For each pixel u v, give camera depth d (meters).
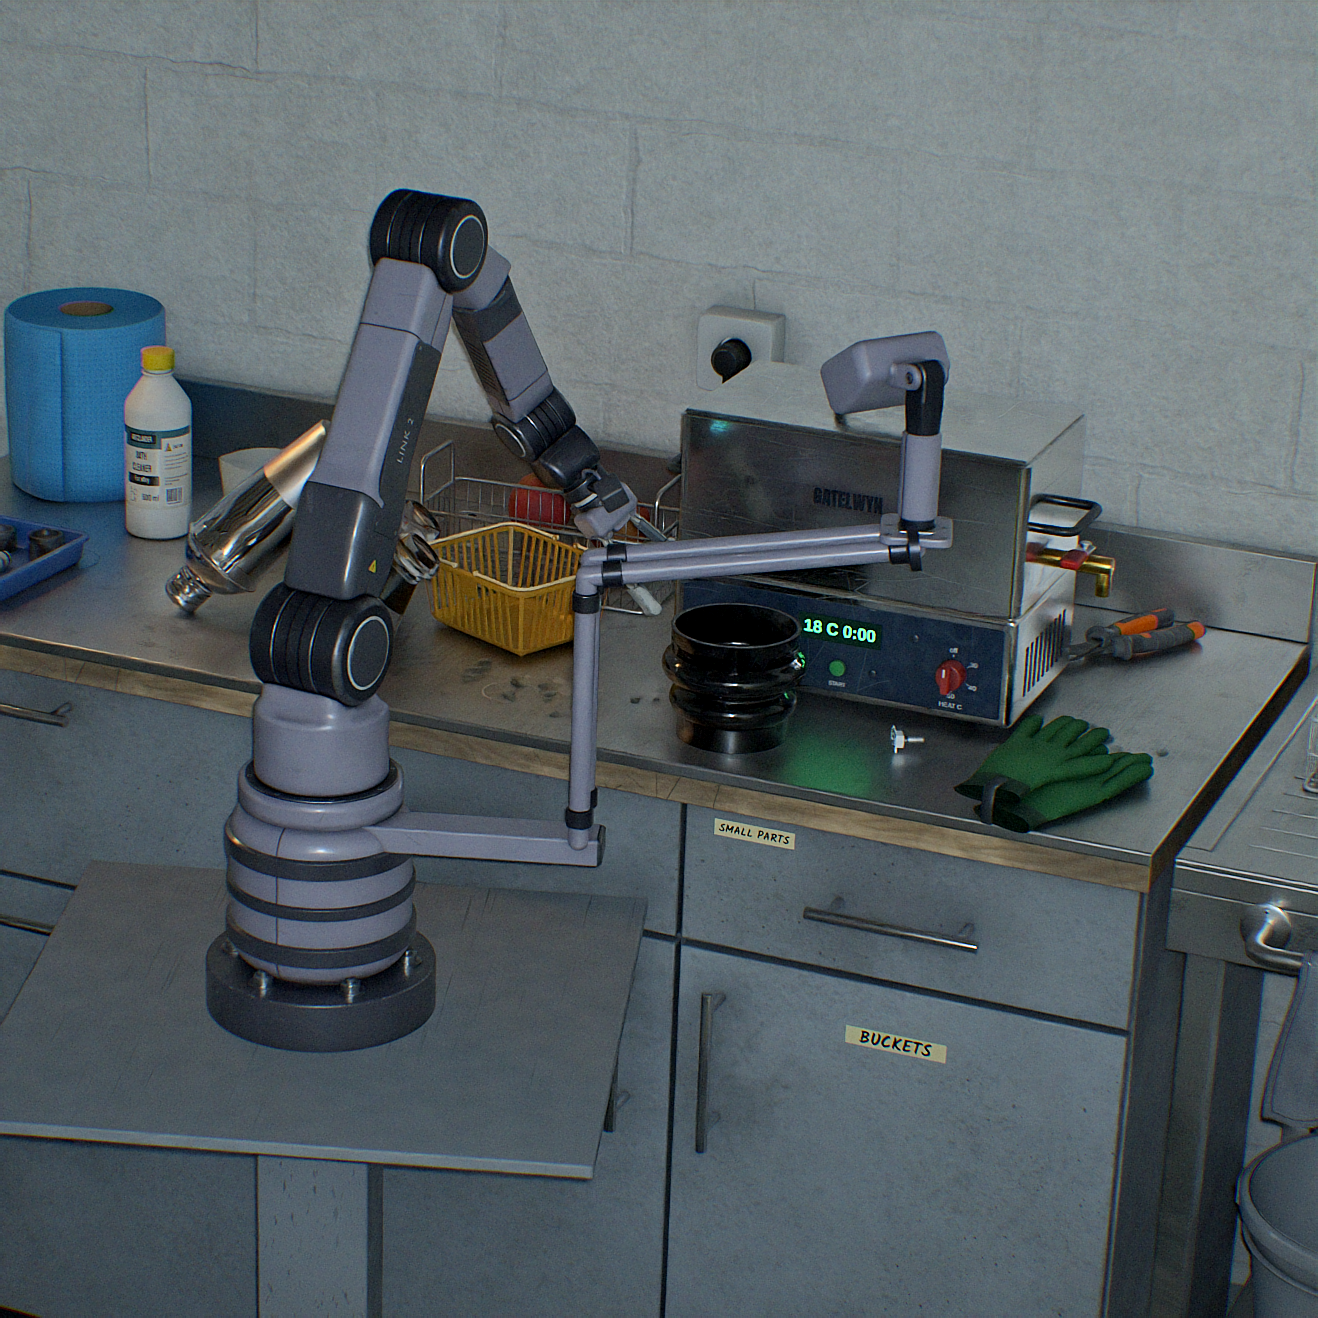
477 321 3.313
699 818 3.525
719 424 3.577
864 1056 3.536
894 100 3.860
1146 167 3.775
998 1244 3.543
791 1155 3.603
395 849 3.221
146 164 4.241
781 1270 3.650
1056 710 3.648
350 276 4.182
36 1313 4.056
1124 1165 3.496
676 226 4.004
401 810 3.262
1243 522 3.854
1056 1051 3.452
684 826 3.547
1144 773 3.461
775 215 3.954
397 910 3.259
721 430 3.578
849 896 3.487
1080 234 3.826
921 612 3.555
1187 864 3.318
